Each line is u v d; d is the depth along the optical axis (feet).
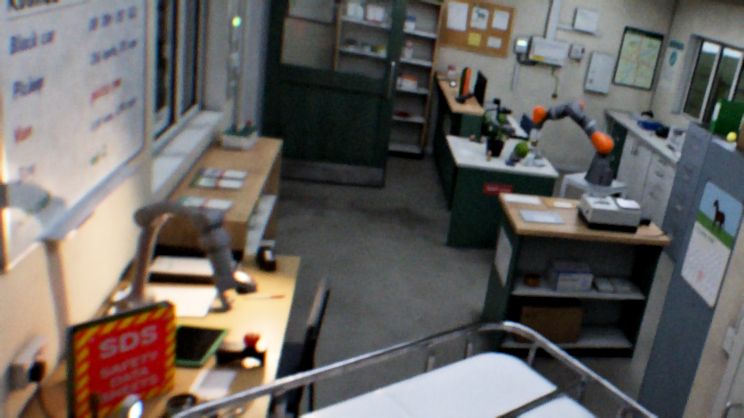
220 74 13.612
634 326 14.100
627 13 26.131
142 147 8.472
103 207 7.484
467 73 19.939
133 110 8.013
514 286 12.783
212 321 7.997
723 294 7.804
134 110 8.050
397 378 11.627
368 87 19.315
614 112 27.115
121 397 6.281
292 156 19.177
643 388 9.775
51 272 6.297
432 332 13.320
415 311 13.944
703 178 8.775
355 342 12.364
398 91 23.984
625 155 25.013
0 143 5.009
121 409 5.643
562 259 13.643
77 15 6.143
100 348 5.945
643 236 13.167
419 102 24.396
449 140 18.696
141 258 7.142
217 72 13.579
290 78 18.414
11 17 4.991
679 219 20.390
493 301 13.562
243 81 14.893
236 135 12.842
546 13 24.965
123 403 5.648
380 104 19.659
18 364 5.695
